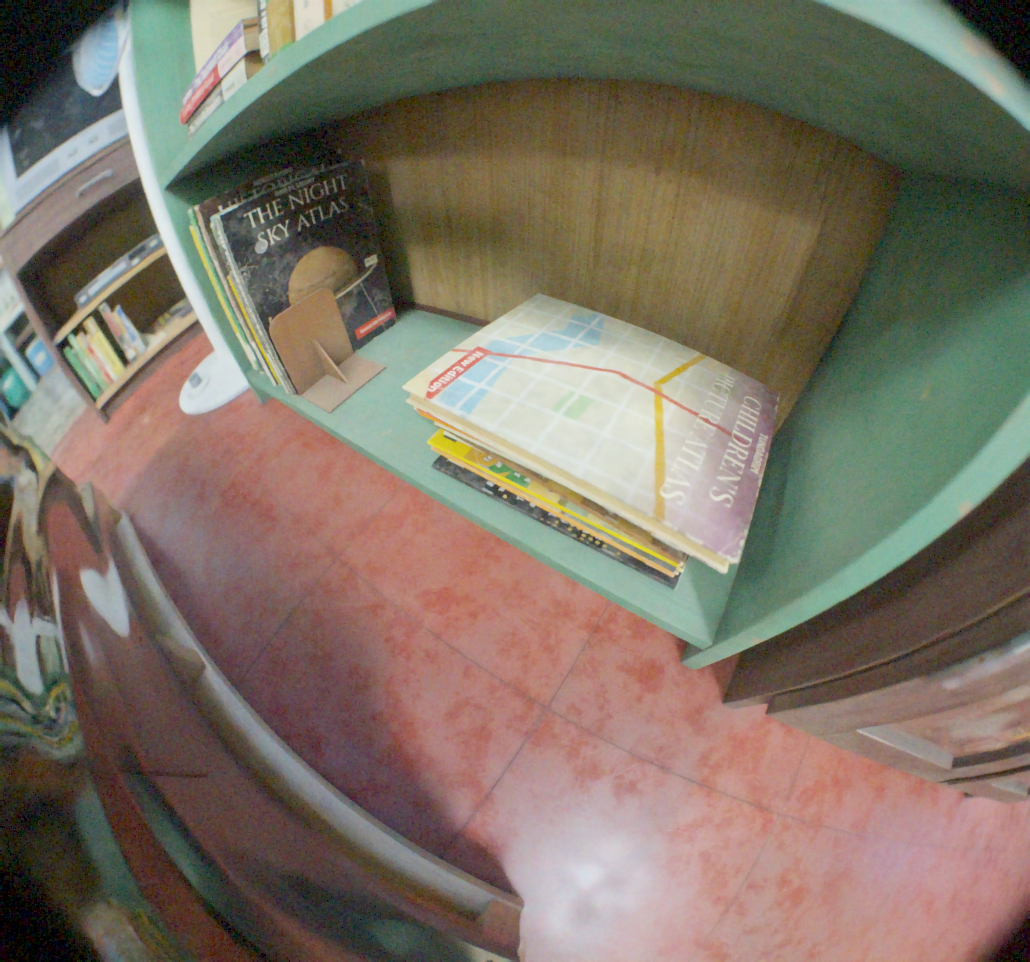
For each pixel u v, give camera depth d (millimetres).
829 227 200
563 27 75
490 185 348
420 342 526
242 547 414
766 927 158
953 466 79
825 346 286
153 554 395
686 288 339
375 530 436
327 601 382
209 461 501
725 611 301
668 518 246
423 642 363
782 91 92
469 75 186
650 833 252
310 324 414
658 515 248
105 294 430
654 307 379
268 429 539
